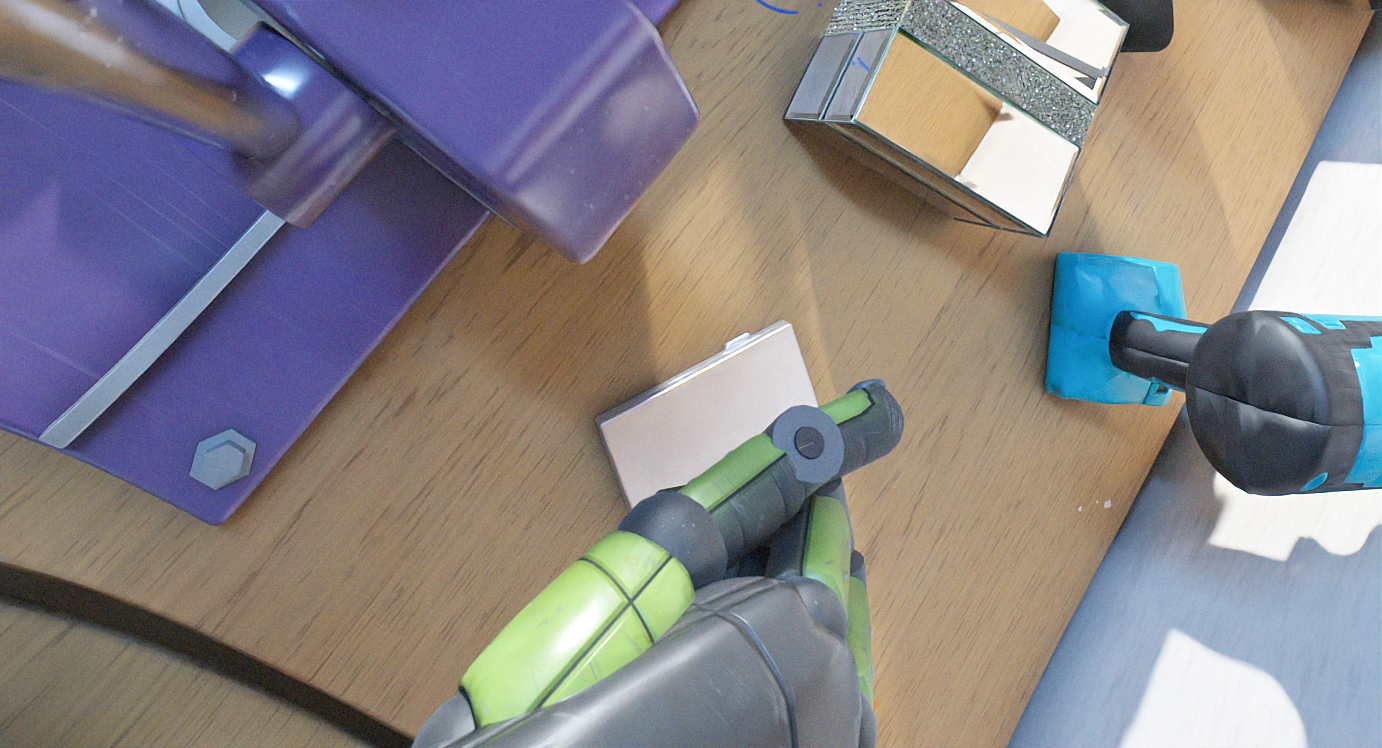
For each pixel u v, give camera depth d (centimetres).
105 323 32.5
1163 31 54.8
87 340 32.3
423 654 37.4
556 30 20.8
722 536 18.3
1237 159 61.9
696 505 18.4
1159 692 48.2
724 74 45.7
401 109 19.4
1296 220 64.0
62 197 32.3
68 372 32.0
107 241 32.7
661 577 16.8
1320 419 34.1
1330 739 42.7
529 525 39.8
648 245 43.2
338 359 35.8
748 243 45.5
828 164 47.9
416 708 37.2
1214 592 49.8
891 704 46.9
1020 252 53.0
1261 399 36.0
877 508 47.5
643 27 22.0
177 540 34.2
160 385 33.1
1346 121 67.0
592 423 41.4
